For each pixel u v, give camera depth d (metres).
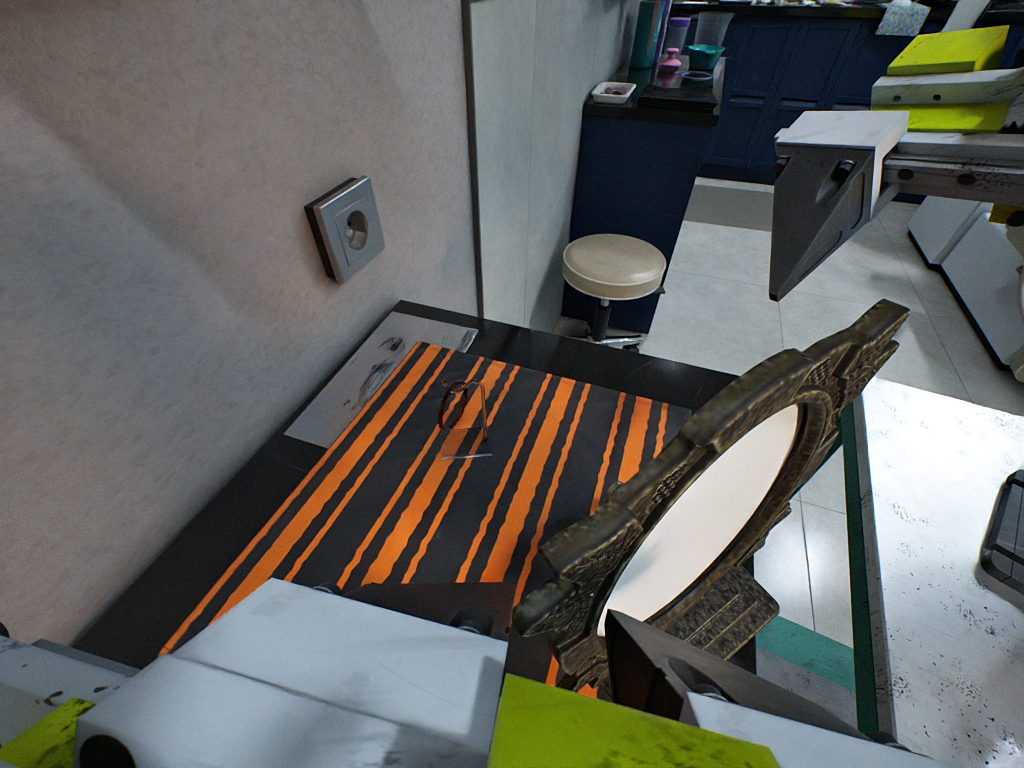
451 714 0.054
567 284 1.754
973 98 0.168
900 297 1.963
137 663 0.292
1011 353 1.565
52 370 0.262
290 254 0.411
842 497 1.262
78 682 0.059
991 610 0.309
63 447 0.277
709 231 2.431
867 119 0.182
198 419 0.363
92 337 0.277
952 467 0.393
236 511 0.370
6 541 0.262
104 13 0.242
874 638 0.308
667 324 1.843
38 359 0.254
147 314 0.304
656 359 0.499
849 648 0.800
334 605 0.070
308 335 0.462
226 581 0.329
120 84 0.257
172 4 0.271
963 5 2.061
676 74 1.579
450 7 0.552
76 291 0.263
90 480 0.297
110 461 0.306
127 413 0.309
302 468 0.400
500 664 0.064
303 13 0.359
